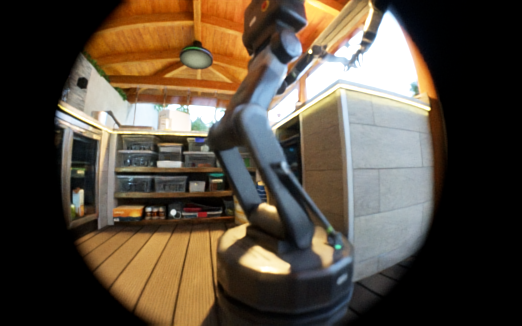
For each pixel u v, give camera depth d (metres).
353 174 0.741
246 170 0.740
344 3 1.702
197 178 2.210
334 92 0.814
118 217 1.471
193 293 0.660
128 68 2.984
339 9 1.698
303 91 2.694
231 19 2.218
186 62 2.532
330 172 0.840
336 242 0.559
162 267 0.850
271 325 0.400
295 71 0.968
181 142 2.209
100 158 1.395
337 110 0.796
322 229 0.741
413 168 0.862
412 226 0.823
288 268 0.437
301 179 1.101
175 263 0.904
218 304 0.599
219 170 1.800
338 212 0.775
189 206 1.965
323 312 0.416
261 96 0.544
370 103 0.818
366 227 0.733
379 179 0.780
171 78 3.025
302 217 0.532
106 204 1.482
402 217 0.803
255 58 0.735
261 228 0.646
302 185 1.097
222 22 2.202
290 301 0.400
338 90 0.785
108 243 1.072
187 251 1.069
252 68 0.698
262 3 0.687
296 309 0.395
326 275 0.417
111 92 2.875
